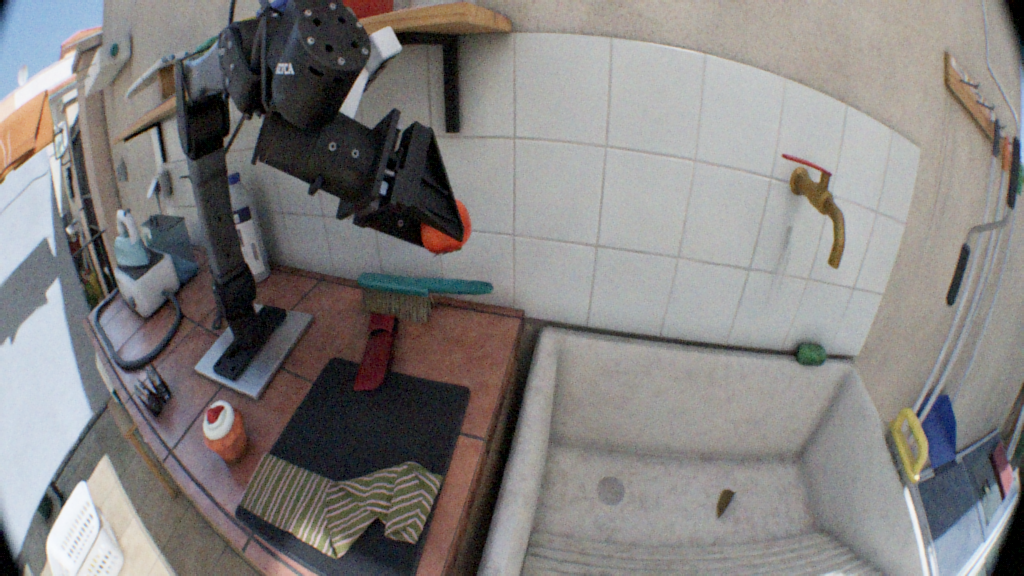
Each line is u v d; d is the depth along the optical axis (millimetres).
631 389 658
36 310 430
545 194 582
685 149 489
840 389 519
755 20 375
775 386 570
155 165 879
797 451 625
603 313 650
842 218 325
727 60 412
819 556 352
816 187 381
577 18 458
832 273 480
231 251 461
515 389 741
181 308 654
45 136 334
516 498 406
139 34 639
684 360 605
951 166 261
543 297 668
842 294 486
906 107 295
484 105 543
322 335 616
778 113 415
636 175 529
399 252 709
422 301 648
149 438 351
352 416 472
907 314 436
